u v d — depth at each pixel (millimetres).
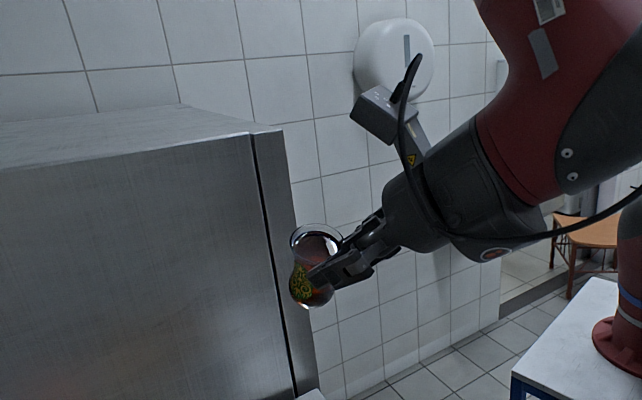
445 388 1807
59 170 412
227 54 1178
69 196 422
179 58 1118
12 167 395
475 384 1814
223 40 1163
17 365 438
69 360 463
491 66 1717
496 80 1747
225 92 1203
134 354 498
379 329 1780
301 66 1299
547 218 3483
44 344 446
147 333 499
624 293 781
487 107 294
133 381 506
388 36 1289
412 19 1462
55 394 465
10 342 430
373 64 1299
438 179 308
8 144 564
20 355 437
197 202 489
